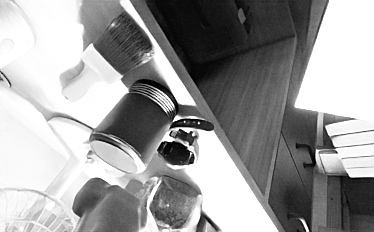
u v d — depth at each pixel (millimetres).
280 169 615
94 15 255
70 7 260
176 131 330
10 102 536
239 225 554
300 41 1057
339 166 1114
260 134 651
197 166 418
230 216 533
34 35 314
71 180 498
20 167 606
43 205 450
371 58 303
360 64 314
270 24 951
